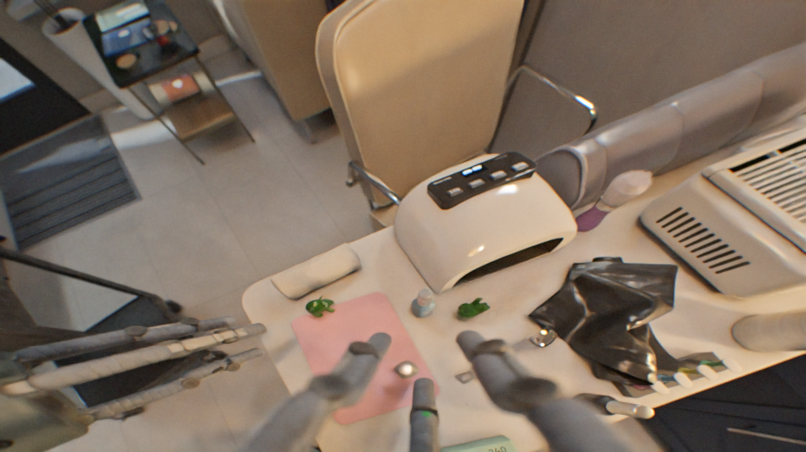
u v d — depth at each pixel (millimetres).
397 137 530
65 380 127
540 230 251
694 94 271
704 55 492
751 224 241
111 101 1646
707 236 267
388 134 515
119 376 1024
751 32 438
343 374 85
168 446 1143
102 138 1609
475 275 329
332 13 380
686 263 307
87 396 1024
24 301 1424
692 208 266
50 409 131
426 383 154
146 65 1032
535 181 256
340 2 788
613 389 290
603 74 631
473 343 111
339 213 1276
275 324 361
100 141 1605
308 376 339
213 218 1372
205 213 1386
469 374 314
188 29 1488
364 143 509
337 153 1354
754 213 241
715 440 687
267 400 1127
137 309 1081
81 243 1457
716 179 249
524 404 59
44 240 1493
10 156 1688
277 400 1121
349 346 108
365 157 537
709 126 279
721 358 283
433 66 452
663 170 320
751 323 271
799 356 439
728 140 308
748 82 268
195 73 1375
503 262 328
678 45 510
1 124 1581
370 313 343
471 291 334
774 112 288
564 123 772
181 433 1147
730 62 472
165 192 1454
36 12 1264
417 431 111
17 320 557
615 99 640
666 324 297
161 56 1032
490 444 273
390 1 364
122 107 1652
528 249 327
